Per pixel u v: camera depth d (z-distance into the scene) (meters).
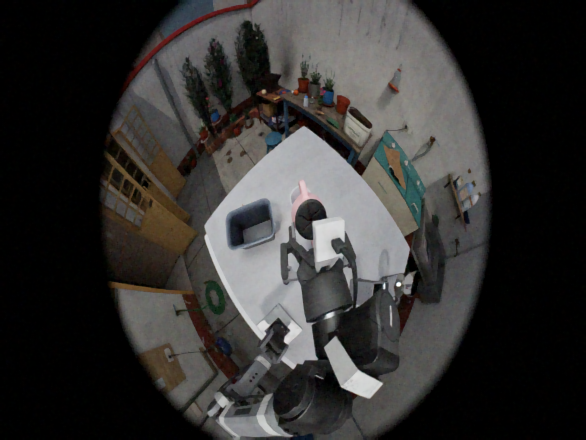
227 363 0.618
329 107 1.147
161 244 0.693
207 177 1.728
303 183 0.246
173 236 0.905
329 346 0.073
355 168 1.580
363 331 0.057
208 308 0.999
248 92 1.887
